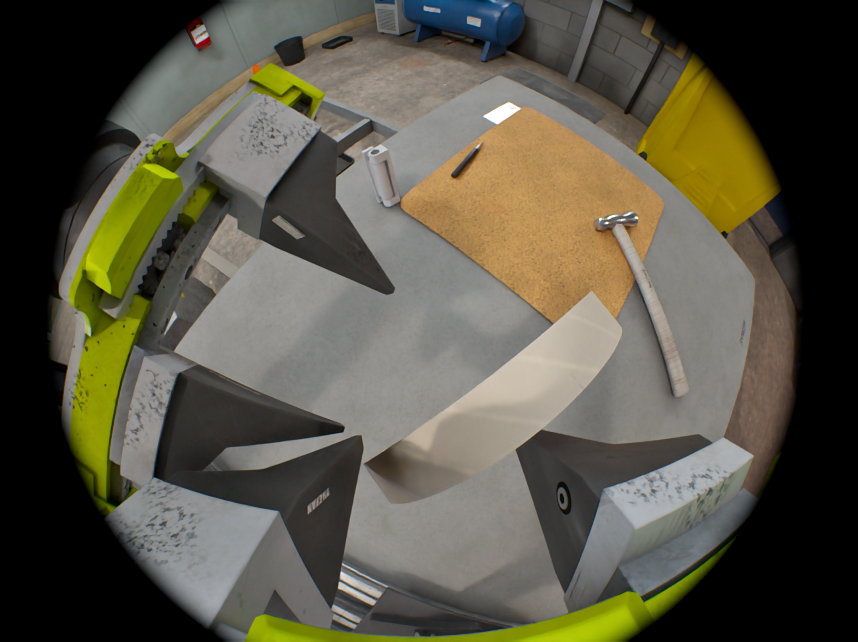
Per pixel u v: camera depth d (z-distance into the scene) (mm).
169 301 67
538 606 252
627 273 386
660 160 1158
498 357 358
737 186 844
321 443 329
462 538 293
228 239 1336
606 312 87
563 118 499
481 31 1528
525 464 82
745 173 739
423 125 483
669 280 386
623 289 379
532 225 409
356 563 282
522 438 62
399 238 407
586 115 1615
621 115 1663
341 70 1828
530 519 297
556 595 256
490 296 381
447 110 498
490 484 313
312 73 1847
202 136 68
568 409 336
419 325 371
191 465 57
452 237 403
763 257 1305
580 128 491
